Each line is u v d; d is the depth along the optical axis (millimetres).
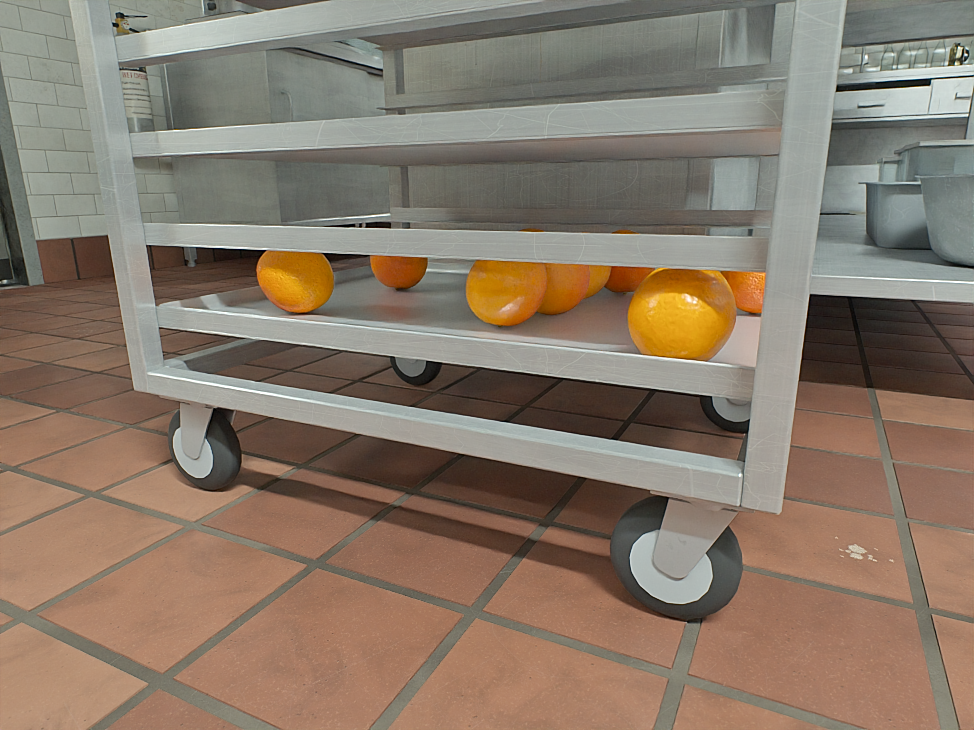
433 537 632
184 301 723
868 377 1142
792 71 356
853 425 912
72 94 2397
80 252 2484
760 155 786
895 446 838
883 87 3825
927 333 1460
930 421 924
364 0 487
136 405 1028
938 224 1024
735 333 605
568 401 1025
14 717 421
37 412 1000
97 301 1994
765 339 397
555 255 470
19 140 2258
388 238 531
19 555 608
